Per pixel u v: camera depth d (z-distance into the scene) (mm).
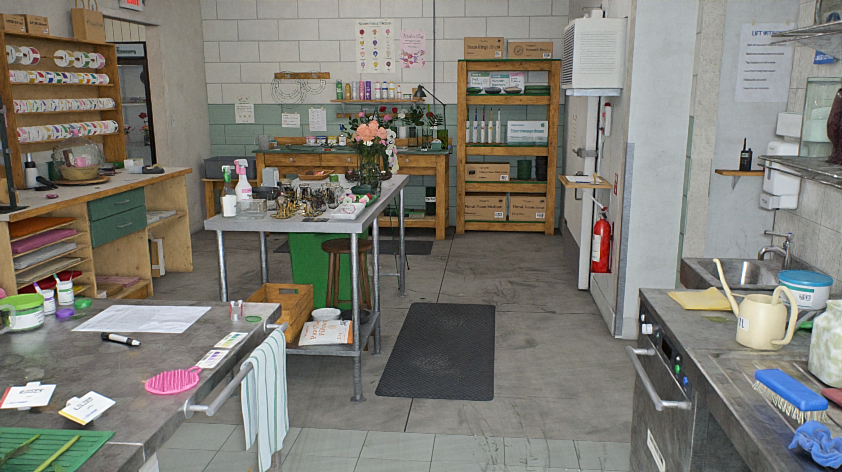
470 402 3224
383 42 7043
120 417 1267
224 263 3160
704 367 1441
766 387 1312
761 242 3844
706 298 2030
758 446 1128
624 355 3793
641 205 3862
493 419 3057
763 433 1167
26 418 1264
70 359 1542
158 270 5378
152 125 6756
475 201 6974
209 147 7442
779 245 2528
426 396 3278
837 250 2109
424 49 7019
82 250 4122
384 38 7035
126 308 1900
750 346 1651
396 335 4108
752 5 3574
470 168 6925
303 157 6667
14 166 4176
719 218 3837
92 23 4958
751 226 3830
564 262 5843
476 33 6943
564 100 7007
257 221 3063
